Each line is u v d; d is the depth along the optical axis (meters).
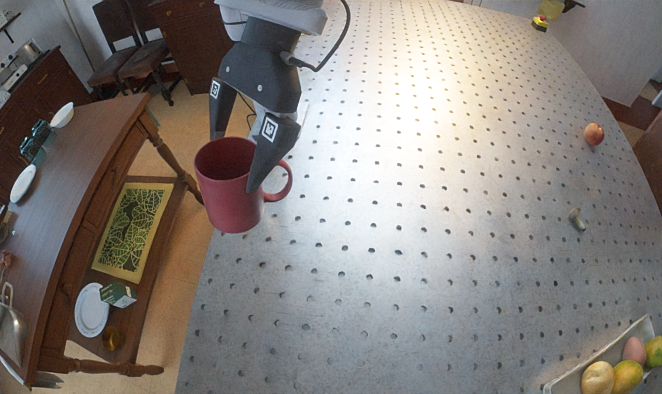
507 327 0.415
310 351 0.423
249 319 0.458
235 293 0.477
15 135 1.134
